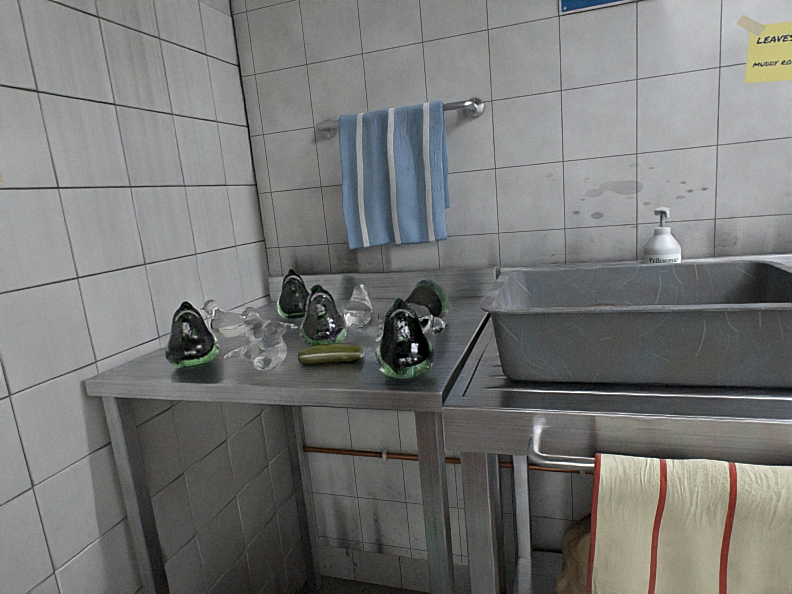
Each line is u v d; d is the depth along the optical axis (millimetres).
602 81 1083
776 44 978
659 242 1038
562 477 1298
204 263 1192
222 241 1257
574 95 1105
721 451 541
